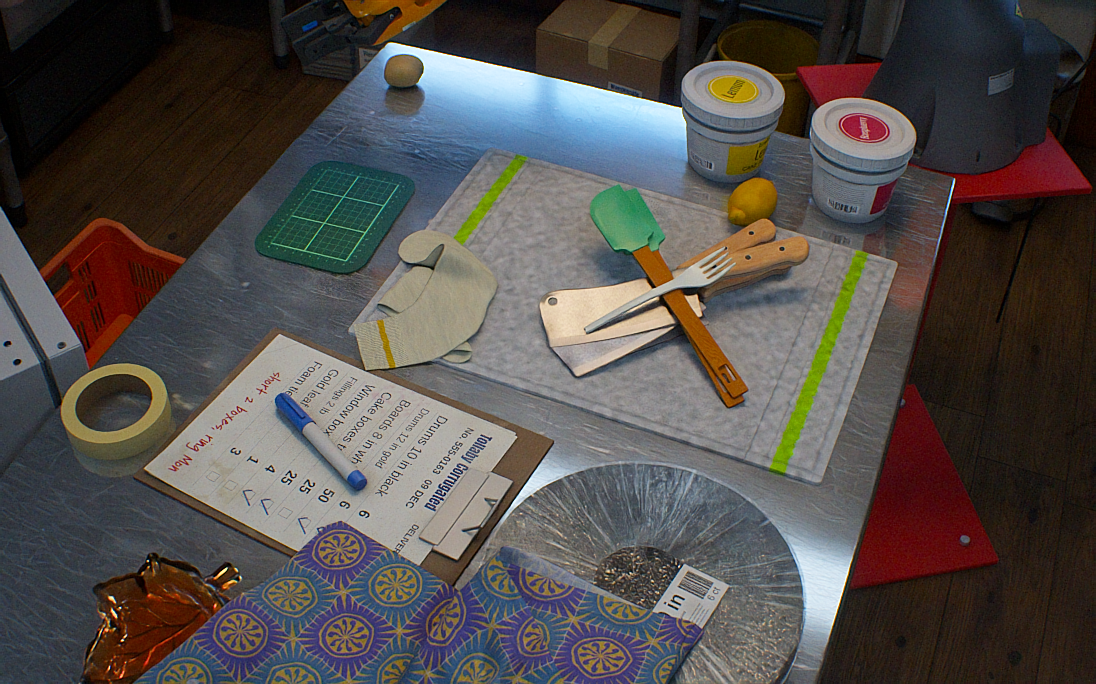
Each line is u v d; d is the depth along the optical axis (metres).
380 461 1.183
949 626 2.128
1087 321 2.685
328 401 1.235
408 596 1.076
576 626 0.970
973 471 2.377
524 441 1.207
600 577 1.010
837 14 2.629
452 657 0.963
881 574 2.191
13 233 1.485
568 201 1.461
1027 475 2.371
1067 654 2.084
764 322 1.327
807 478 1.179
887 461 2.377
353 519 1.135
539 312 1.329
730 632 0.974
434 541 1.116
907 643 2.104
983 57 1.615
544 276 1.369
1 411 1.336
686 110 1.454
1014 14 1.620
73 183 2.953
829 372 1.278
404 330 1.302
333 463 1.166
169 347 1.288
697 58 2.985
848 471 1.191
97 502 1.143
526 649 0.942
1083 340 2.642
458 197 1.463
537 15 3.522
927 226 1.455
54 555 1.098
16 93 2.806
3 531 1.114
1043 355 2.606
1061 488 2.349
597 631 0.966
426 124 1.573
